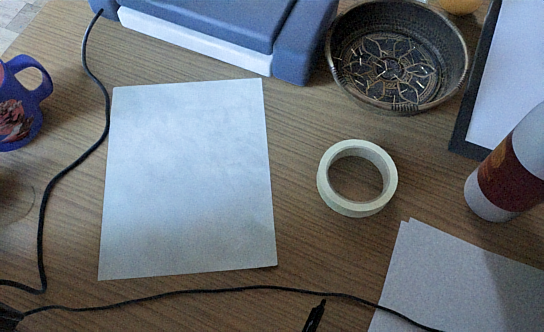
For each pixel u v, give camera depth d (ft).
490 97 2.069
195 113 2.074
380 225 1.851
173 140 2.014
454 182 1.933
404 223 1.847
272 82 2.151
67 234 1.830
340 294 1.720
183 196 1.900
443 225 1.852
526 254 1.801
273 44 1.966
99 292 1.733
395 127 2.048
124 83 2.146
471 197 1.835
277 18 1.986
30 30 2.284
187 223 1.850
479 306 1.708
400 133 2.035
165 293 1.720
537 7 2.304
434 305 1.709
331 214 1.870
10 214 1.866
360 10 2.181
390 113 1.988
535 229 1.846
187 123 2.051
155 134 2.026
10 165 1.961
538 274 1.760
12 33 5.900
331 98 2.113
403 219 1.862
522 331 1.670
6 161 1.969
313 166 1.963
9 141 1.928
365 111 2.084
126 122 2.052
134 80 2.154
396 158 1.981
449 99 1.941
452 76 2.101
